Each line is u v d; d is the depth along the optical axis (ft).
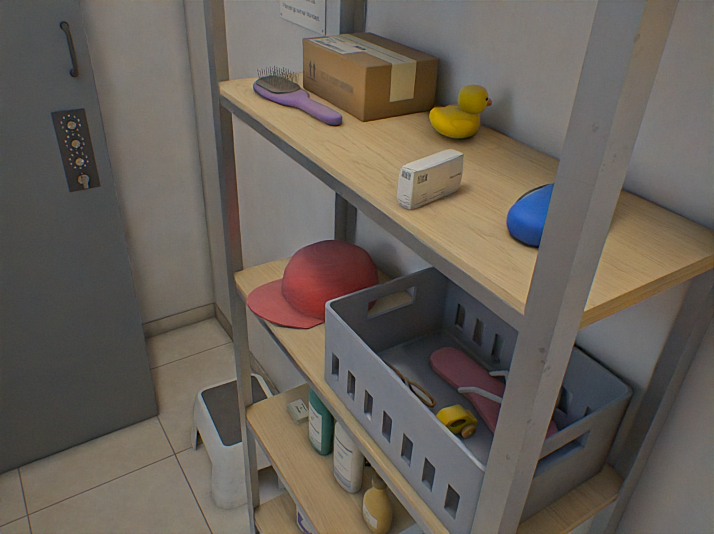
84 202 5.429
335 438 4.189
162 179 7.309
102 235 5.670
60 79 4.849
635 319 2.631
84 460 6.531
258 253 6.524
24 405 6.084
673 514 2.733
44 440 6.414
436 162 2.244
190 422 7.043
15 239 5.257
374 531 4.027
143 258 7.680
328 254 3.799
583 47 2.498
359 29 3.791
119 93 6.567
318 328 3.753
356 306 3.229
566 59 2.583
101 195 5.482
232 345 8.222
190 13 6.364
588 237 1.541
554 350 1.741
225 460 5.874
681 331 2.436
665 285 1.993
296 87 3.255
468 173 2.557
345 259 3.778
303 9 4.331
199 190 7.649
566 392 3.107
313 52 3.269
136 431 6.897
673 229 2.207
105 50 6.287
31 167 5.047
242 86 3.465
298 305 3.783
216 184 7.137
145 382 6.771
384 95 3.015
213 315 8.700
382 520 3.947
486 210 2.273
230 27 5.562
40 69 4.739
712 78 2.100
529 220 1.995
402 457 2.798
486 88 3.025
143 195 7.276
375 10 3.632
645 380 2.671
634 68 1.307
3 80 4.639
